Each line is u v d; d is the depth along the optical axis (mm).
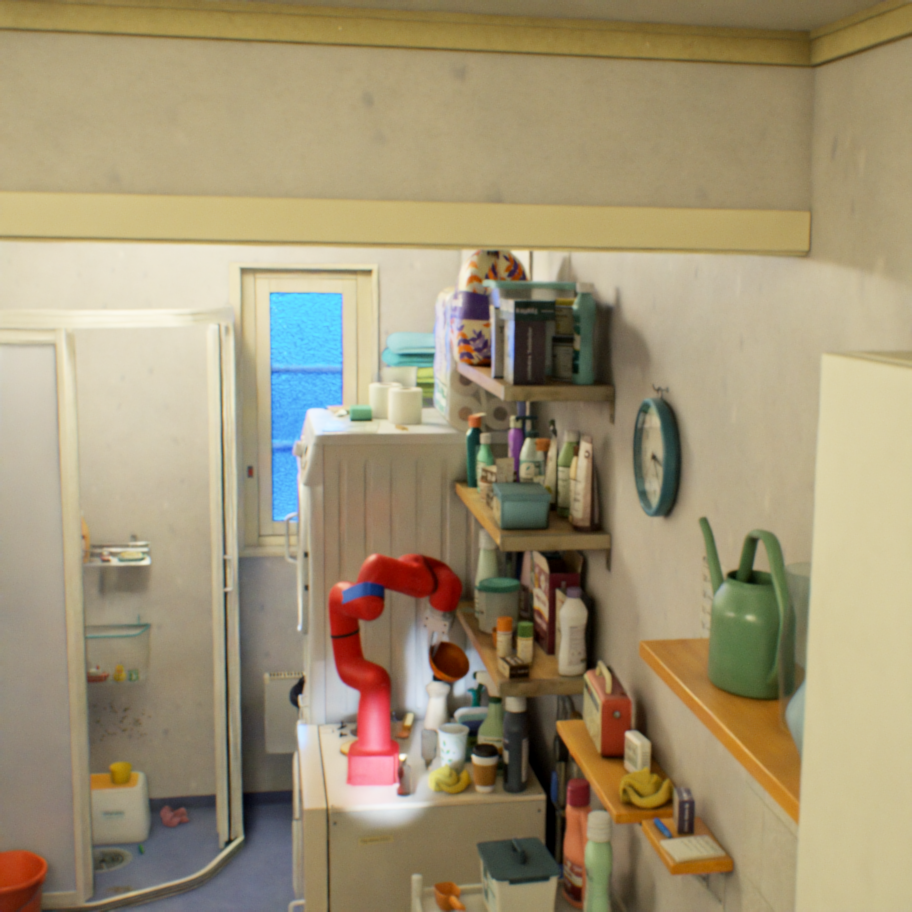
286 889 4850
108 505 5277
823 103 1925
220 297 5238
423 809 3350
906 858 970
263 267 5240
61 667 4497
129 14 1753
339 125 1837
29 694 4491
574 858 2948
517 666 3183
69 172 1781
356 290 5449
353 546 3836
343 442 3785
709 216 1942
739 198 1959
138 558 5230
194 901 4754
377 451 3808
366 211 1849
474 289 3522
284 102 1819
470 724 3619
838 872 1086
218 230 1816
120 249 5141
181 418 5280
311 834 3306
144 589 5353
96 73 1769
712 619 1929
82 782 4587
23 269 5086
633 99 1907
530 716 4131
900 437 970
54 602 4461
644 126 1916
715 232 1947
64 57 1758
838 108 1876
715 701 1861
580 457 3169
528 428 3824
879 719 1010
